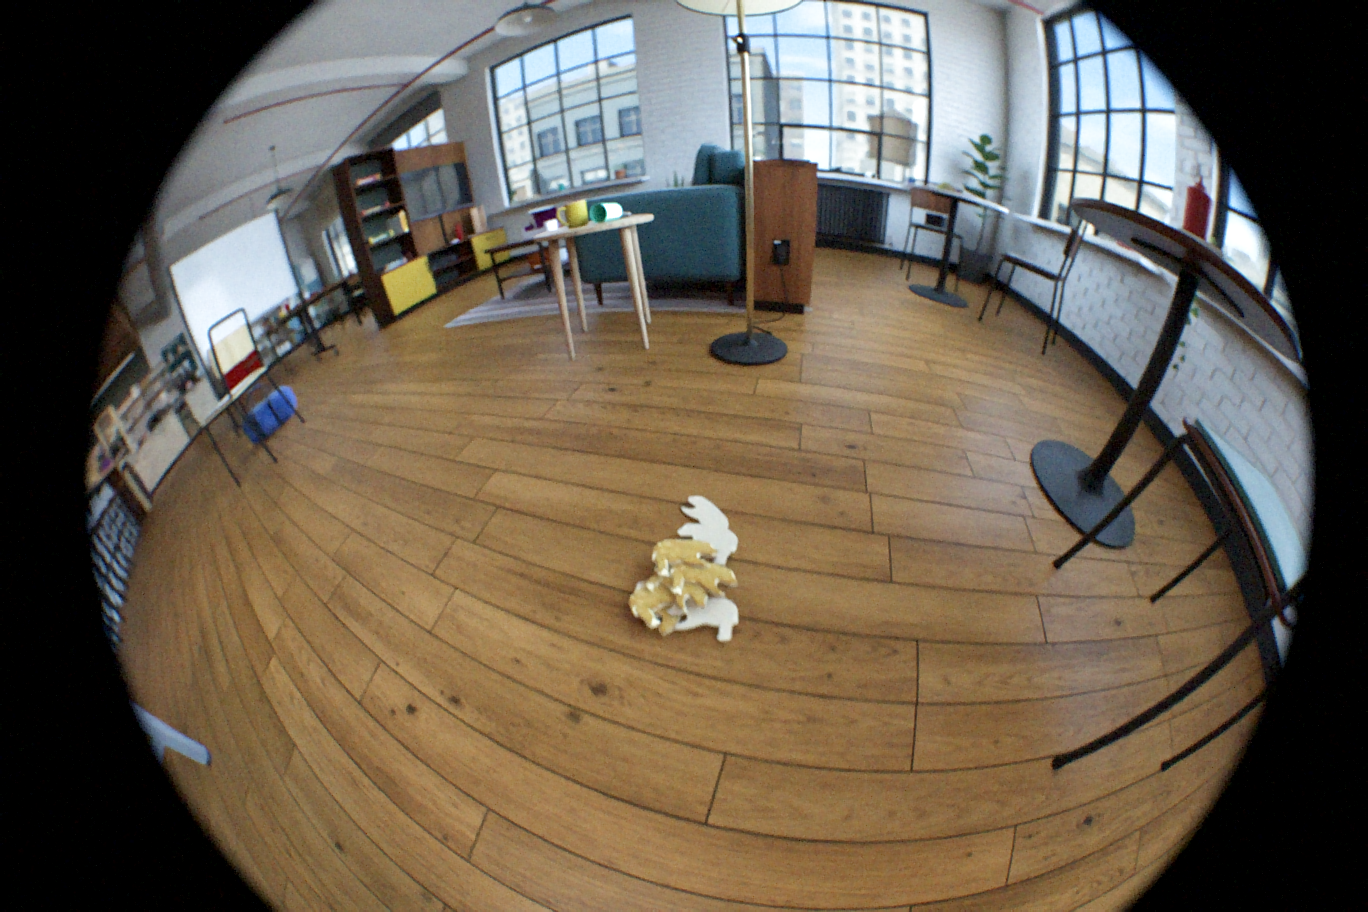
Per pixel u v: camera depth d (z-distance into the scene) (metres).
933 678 0.456
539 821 0.329
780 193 1.185
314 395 1.654
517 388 1.205
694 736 0.438
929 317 1.624
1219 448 0.141
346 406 1.366
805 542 0.679
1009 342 1.456
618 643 0.552
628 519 0.745
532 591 0.624
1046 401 1.032
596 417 1.023
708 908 0.240
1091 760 0.244
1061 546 0.583
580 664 0.524
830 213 2.777
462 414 1.115
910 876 0.230
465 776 0.363
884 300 1.799
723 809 0.356
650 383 1.144
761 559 0.659
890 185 2.340
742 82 0.631
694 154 2.747
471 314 2.147
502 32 1.022
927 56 1.344
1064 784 0.241
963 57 1.156
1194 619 0.294
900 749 0.385
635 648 0.545
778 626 0.561
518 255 3.928
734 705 0.471
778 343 1.287
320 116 1.150
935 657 0.481
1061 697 0.357
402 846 0.235
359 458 0.991
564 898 0.239
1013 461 0.800
